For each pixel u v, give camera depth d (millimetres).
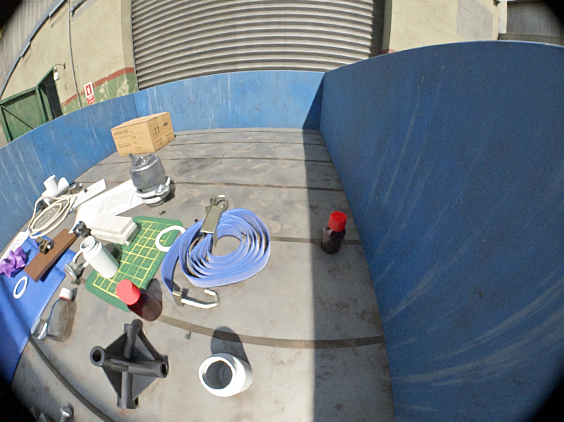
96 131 697
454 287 108
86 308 184
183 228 376
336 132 618
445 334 99
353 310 243
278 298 263
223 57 1343
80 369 96
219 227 344
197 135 993
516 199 59
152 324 202
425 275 152
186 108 1020
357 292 268
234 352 191
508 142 62
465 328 81
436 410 61
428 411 68
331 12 1030
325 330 220
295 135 952
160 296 244
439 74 119
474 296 83
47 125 365
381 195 280
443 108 126
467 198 107
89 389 80
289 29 1161
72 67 940
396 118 223
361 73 339
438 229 143
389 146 251
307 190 512
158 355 166
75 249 280
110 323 181
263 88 943
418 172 180
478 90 78
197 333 206
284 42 1249
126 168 655
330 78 696
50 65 791
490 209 82
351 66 403
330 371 171
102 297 210
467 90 90
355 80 385
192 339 198
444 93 120
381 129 275
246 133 981
